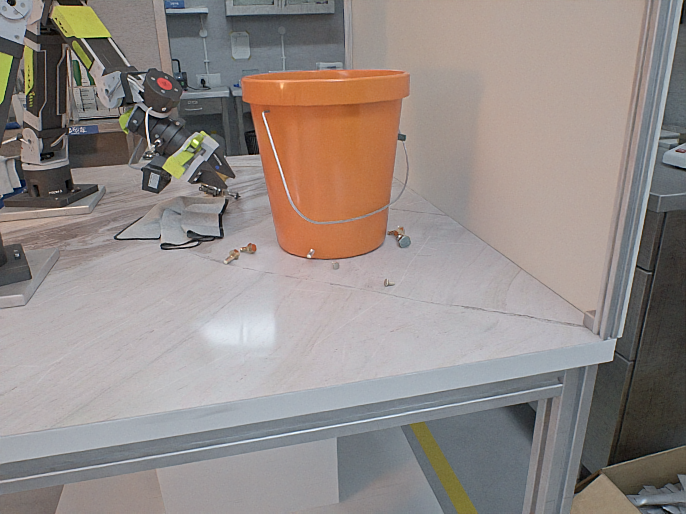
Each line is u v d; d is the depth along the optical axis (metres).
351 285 0.760
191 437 0.536
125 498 1.147
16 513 1.400
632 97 0.518
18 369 0.580
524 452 1.567
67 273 0.829
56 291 0.768
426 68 1.068
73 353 0.609
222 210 1.083
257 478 1.050
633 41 0.533
